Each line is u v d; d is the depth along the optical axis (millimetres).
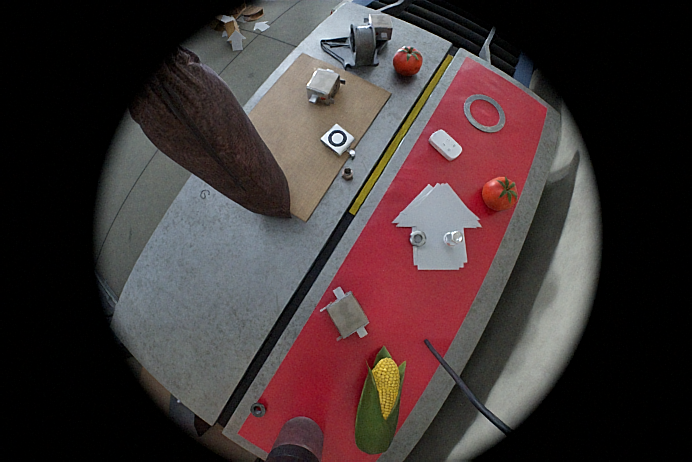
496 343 398
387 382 282
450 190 374
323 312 345
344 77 409
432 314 345
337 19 443
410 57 373
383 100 401
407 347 337
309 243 363
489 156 388
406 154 388
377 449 260
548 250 395
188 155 158
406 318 344
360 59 402
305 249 361
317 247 362
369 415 271
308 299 349
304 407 322
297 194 372
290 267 357
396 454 310
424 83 413
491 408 314
